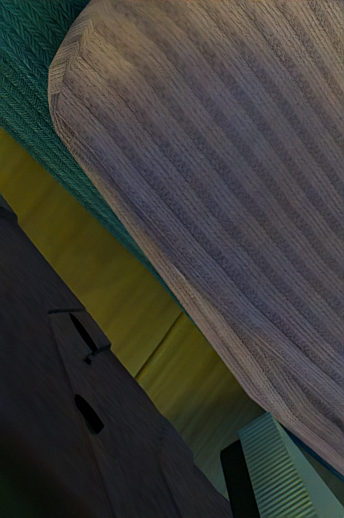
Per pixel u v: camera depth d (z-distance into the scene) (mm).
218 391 282
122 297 250
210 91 127
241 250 136
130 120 124
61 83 138
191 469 66
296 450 51
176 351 267
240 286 138
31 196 225
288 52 131
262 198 136
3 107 191
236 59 128
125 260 248
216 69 127
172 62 125
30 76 169
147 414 65
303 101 135
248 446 50
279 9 129
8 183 220
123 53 124
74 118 125
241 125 131
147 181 126
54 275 71
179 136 126
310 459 319
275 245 139
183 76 125
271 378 177
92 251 240
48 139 197
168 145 126
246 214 135
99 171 134
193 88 126
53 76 142
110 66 124
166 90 125
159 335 261
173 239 133
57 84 140
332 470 296
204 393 278
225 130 130
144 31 125
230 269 136
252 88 130
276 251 139
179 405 272
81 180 206
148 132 125
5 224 69
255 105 131
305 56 133
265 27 129
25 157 222
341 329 151
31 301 52
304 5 131
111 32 125
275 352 149
